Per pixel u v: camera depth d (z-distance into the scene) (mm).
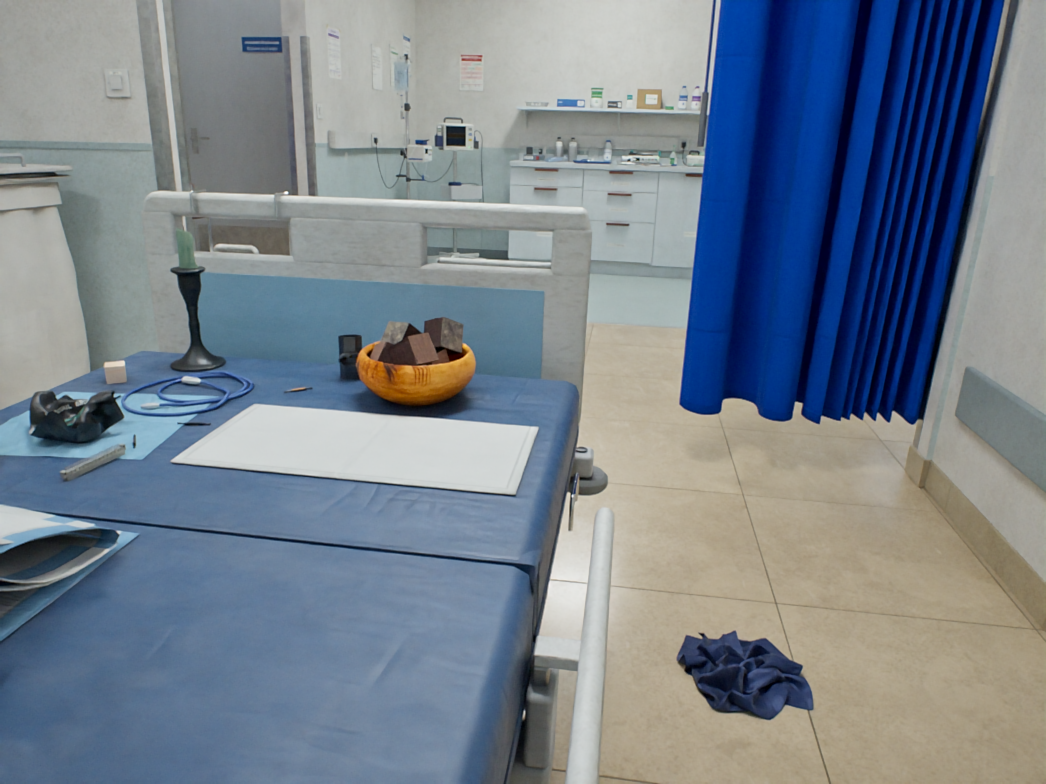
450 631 641
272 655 603
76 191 2564
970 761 1335
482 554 763
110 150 2499
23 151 2547
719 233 2283
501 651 624
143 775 485
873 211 2227
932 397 2404
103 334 2727
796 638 1668
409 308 1411
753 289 2507
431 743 520
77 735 515
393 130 5994
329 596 684
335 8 4682
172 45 2463
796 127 2267
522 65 6322
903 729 1408
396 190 6191
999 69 2098
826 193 2206
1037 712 1457
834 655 1614
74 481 891
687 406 2508
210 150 5378
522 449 1016
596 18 6122
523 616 689
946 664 1593
